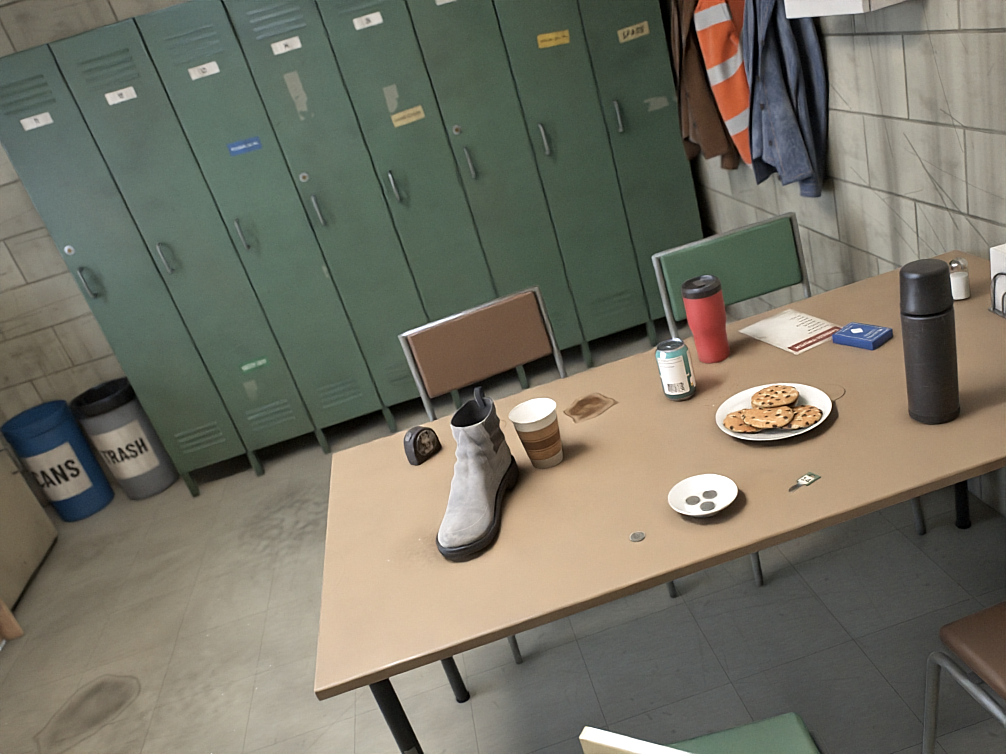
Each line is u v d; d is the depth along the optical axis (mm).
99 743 2339
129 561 3251
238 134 3059
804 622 2027
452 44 3065
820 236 2656
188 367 3364
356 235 3274
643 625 2169
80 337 3695
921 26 1846
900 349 1589
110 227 3108
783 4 2218
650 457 1488
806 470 1326
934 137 1930
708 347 1736
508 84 3153
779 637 2006
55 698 2584
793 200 2761
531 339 2358
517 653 2155
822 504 1240
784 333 1783
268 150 3098
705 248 2294
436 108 3142
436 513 1517
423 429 1700
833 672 1872
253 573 2922
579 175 3333
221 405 3449
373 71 3055
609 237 3455
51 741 2404
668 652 2061
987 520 2168
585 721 1940
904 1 1875
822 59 2256
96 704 2501
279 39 2962
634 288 3562
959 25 1728
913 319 1274
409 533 1481
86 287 3133
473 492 1420
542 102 3199
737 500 1305
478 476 1431
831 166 2440
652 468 1454
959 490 2118
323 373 3471
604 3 3100
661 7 3357
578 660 2120
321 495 3306
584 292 3530
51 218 3061
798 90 2313
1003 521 2149
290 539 3063
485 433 1440
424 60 3090
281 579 2838
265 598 2762
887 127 2100
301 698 2277
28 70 2867
